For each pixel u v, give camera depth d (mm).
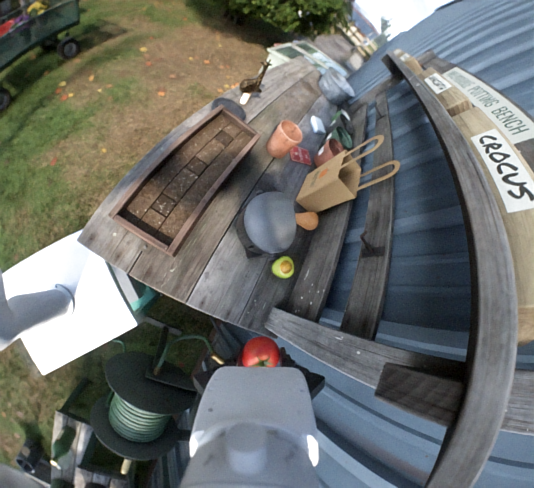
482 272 68
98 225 289
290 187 600
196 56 1327
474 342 62
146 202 290
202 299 400
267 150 564
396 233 433
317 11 1191
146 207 289
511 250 61
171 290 365
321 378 157
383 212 402
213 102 439
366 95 908
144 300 824
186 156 340
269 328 456
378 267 338
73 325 313
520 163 61
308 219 553
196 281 400
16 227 492
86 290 354
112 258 301
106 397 417
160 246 283
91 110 795
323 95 871
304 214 558
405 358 173
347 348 252
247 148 407
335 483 170
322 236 577
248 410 91
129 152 993
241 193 494
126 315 410
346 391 312
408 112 642
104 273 392
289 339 372
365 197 640
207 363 960
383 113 663
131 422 330
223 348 917
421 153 447
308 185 579
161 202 306
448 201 334
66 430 268
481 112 103
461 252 261
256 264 492
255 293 480
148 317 971
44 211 632
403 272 368
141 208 284
